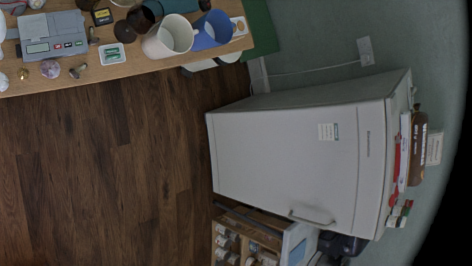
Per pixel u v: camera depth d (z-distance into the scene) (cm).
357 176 40.3
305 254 61.4
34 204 137.2
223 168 124.6
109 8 82.4
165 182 140.8
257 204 92.9
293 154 75.0
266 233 91.6
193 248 129.3
